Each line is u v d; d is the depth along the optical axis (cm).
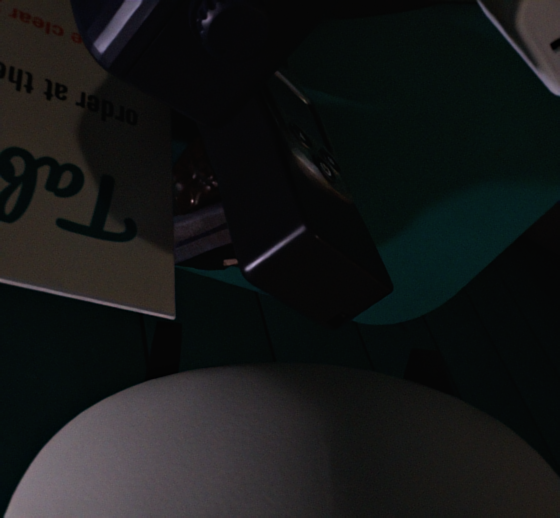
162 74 14.2
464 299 115.7
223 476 7.5
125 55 13.7
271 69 14.7
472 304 116.6
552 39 23.1
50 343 59.3
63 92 22.6
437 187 37.7
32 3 23.7
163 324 12.3
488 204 39.5
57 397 56.2
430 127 34.9
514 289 132.3
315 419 8.3
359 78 32.1
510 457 8.8
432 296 44.1
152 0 13.2
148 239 21.7
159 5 13.2
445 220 39.6
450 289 44.0
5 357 55.7
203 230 30.9
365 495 7.4
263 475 7.5
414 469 7.8
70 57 23.5
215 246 31.7
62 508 7.8
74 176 21.3
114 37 13.6
